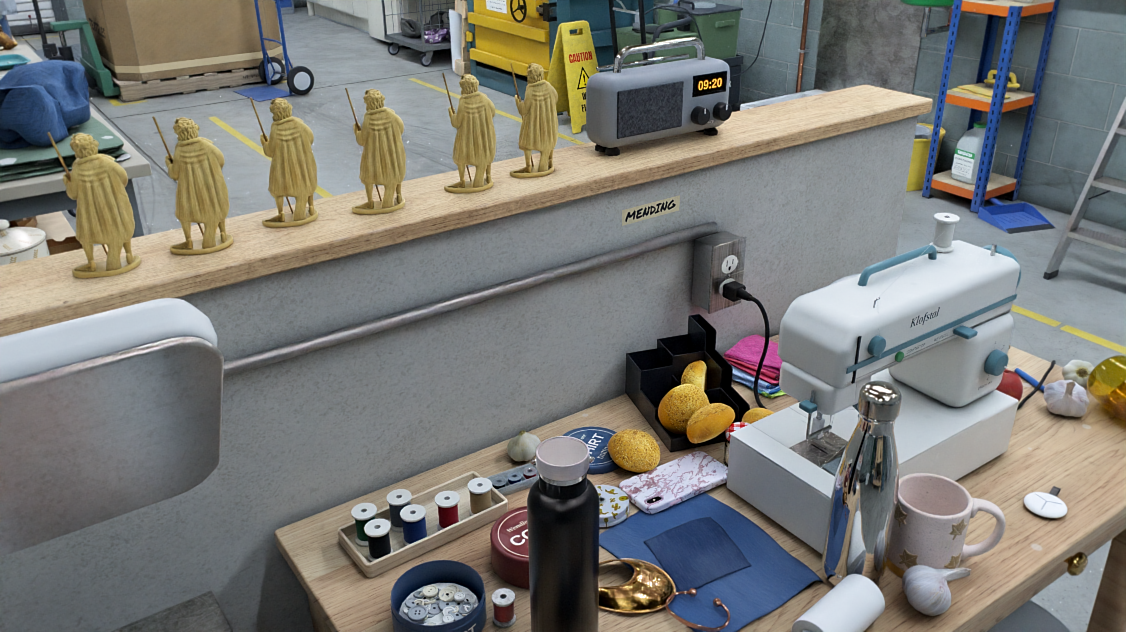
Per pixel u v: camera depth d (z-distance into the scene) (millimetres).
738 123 1532
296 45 8299
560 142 5464
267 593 1234
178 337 666
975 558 1128
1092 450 1326
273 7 6913
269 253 1055
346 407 1201
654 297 1457
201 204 1036
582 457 907
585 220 1320
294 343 1110
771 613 1050
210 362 700
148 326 664
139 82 6464
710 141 1440
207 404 747
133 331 659
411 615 1022
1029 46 4259
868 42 4948
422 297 1208
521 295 1302
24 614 1052
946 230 1222
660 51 5066
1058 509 1192
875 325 1069
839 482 1032
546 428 1391
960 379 1225
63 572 1061
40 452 682
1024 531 1171
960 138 4662
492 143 1226
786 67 5457
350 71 7293
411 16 7980
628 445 1276
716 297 1466
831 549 1066
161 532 1113
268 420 1143
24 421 642
